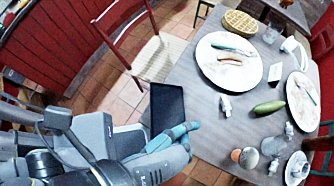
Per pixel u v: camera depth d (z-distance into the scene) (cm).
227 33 44.5
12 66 50.0
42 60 77.1
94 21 42.7
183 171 94.8
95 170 8.5
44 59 78.7
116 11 51.2
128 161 11.3
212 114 36.6
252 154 23.6
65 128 8.2
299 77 35.5
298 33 81.8
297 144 28.5
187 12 160.5
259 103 36.0
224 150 32.6
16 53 49.8
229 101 35.1
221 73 40.1
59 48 88.6
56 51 87.0
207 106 37.6
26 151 22.5
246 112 35.6
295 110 31.9
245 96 37.4
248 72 39.2
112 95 124.8
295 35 80.7
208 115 36.7
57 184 5.7
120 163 10.4
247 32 42.1
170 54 79.9
